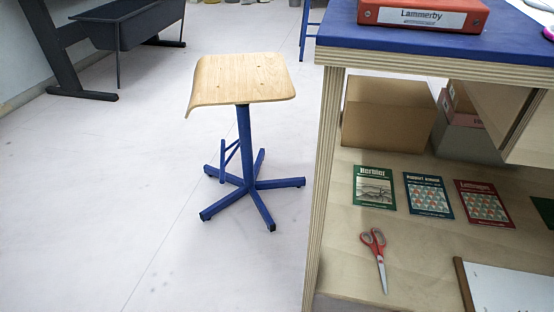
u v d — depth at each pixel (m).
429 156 1.251
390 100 1.162
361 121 1.203
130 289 1.031
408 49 0.337
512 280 0.827
